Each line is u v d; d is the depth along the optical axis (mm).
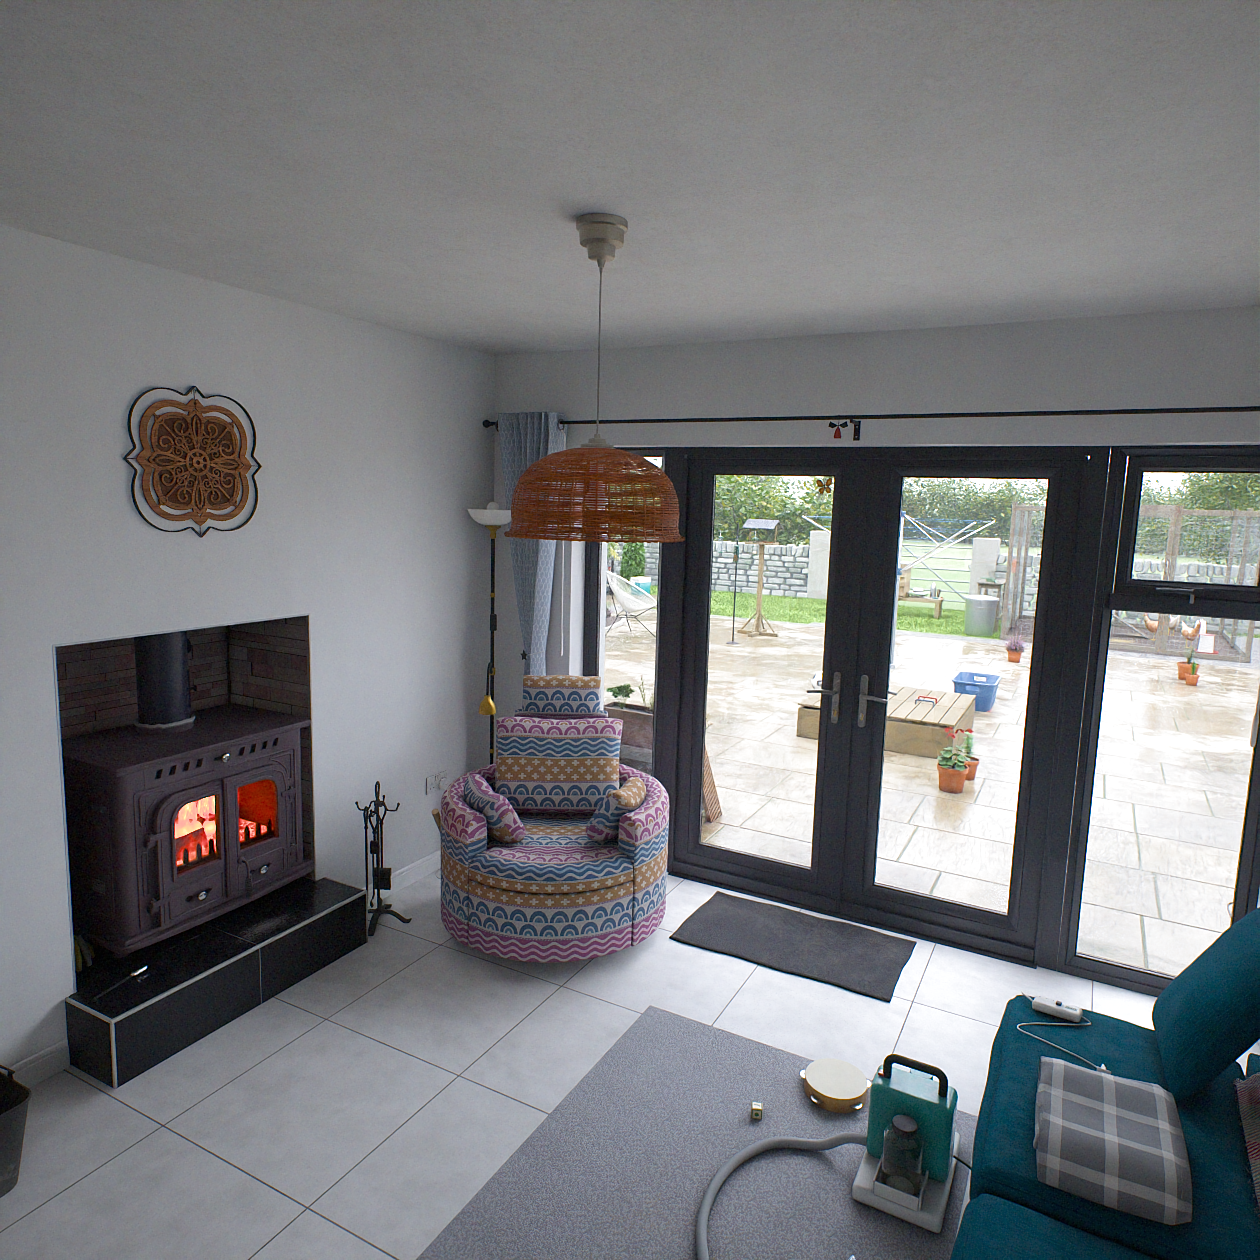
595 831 3510
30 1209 2250
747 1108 2677
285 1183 2348
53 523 2609
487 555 4453
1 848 2569
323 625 3549
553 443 4094
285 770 3424
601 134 1685
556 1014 3140
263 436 3218
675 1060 2894
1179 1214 1724
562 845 3534
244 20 1323
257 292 3136
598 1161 2447
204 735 3209
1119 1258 1673
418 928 3729
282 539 3334
